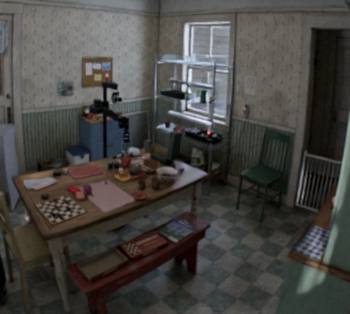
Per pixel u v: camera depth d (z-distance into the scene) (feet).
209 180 12.212
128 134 8.435
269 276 6.826
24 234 5.934
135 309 5.737
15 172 9.996
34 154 11.967
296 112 10.650
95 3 13.819
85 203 6.237
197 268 7.452
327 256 3.562
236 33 12.810
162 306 5.909
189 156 15.131
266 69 11.689
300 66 10.511
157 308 5.830
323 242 4.133
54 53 12.495
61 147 12.961
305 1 10.247
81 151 12.481
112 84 9.526
